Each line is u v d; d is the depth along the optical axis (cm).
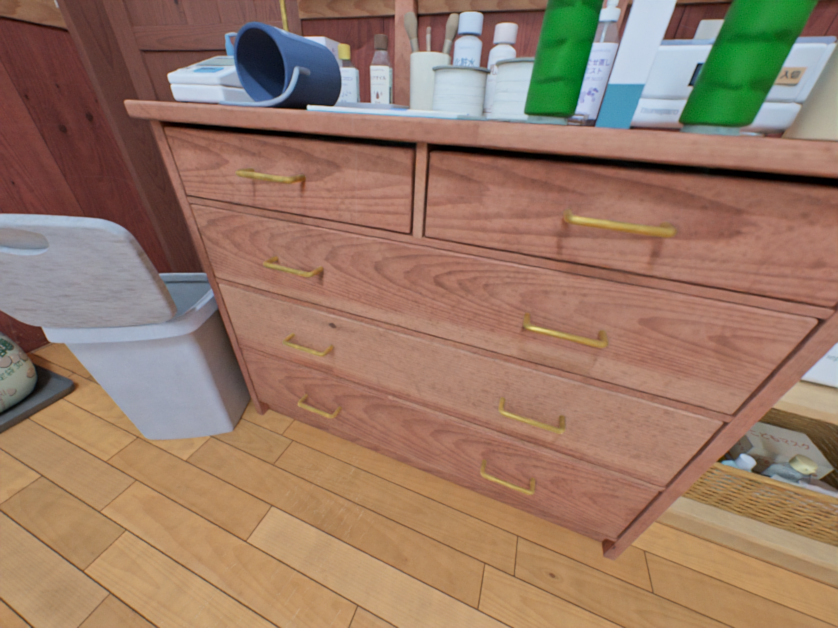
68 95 100.6
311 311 58.3
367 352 58.4
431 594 57.3
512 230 37.6
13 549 59.9
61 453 76.4
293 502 69.5
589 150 29.2
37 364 101.1
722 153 26.1
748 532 59.9
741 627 55.6
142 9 96.5
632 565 62.7
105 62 103.2
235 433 83.4
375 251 46.3
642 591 59.2
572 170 32.3
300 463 77.3
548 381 46.8
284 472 75.1
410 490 73.1
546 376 46.4
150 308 55.5
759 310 32.6
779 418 72.9
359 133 36.2
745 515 61.8
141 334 59.5
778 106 36.5
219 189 51.3
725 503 61.6
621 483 51.8
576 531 66.9
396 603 56.0
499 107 43.5
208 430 80.7
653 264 33.9
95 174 111.1
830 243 28.0
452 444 63.1
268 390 79.7
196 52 97.2
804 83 34.9
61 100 99.4
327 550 62.2
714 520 61.4
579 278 37.6
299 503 69.4
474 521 68.1
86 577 56.9
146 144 118.9
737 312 33.3
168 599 54.9
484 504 71.2
